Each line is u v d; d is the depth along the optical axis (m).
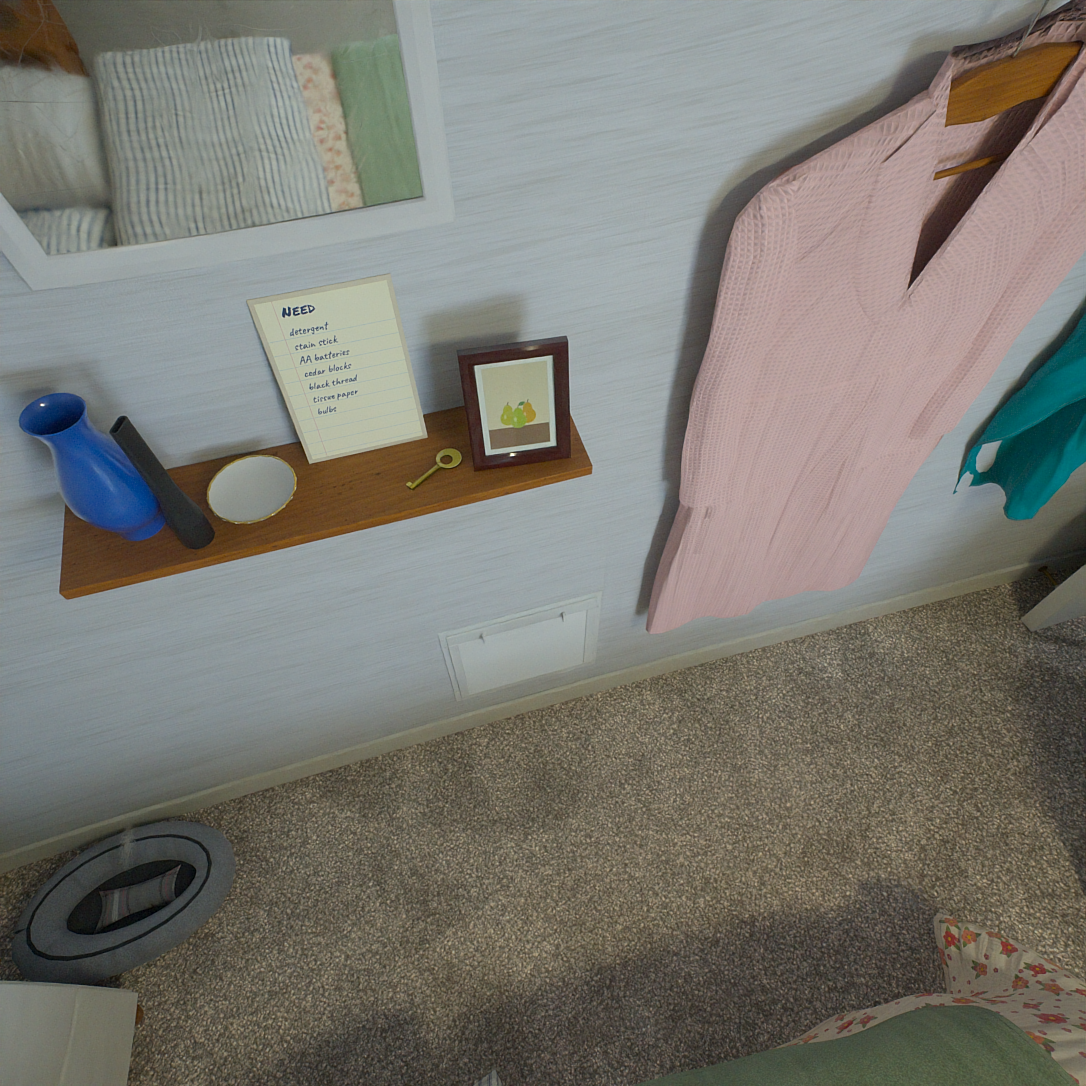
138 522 0.908
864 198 0.880
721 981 1.701
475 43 0.714
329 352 0.914
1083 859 1.833
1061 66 0.855
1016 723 1.999
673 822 1.880
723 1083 1.194
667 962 1.721
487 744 2.000
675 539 1.431
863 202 0.884
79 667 1.326
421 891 1.814
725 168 0.887
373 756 1.990
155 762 1.691
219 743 1.706
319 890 1.824
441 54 0.713
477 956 1.738
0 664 1.261
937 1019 1.244
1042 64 0.845
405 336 0.946
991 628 2.145
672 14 0.744
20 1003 1.311
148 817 1.887
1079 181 0.968
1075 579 1.952
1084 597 2.002
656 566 1.609
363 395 0.964
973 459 1.592
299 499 0.981
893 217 0.910
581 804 1.909
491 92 0.749
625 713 2.035
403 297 0.901
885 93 0.877
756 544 1.489
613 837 1.865
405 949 1.751
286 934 1.778
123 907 1.786
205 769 1.792
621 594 1.669
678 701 2.050
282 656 1.482
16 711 1.382
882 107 0.889
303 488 0.991
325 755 1.915
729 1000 1.683
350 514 0.965
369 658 1.586
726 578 1.579
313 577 1.300
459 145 0.780
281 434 1.021
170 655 1.373
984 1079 1.141
